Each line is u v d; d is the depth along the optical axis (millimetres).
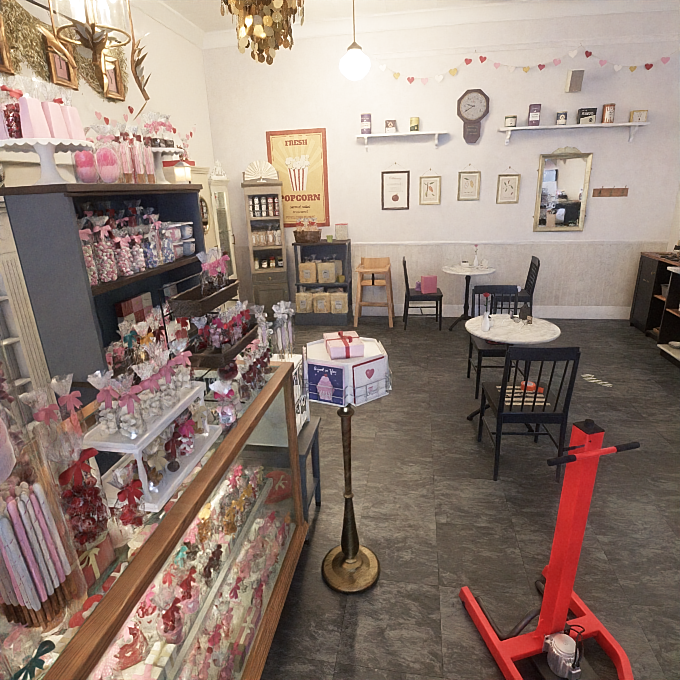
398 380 4066
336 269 5863
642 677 1529
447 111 5187
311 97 5387
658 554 2050
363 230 5811
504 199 5393
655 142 4923
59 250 1830
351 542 1952
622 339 4894
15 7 1967
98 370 1998
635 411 3353
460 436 3120
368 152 5486
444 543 2183
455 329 5445
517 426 3218
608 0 4508
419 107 5224
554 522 2286
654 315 4865
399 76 5151
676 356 4066
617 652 1542
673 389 3678
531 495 2495
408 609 1842
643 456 2799
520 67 4914
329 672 1603
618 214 5233
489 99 5026
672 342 4310
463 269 5241
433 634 1730
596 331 5188
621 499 2427
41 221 1800
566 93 4920
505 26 4809
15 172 3003
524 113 5057
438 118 5228
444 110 5189
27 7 2940
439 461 2845
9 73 1924
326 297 5684
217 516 1733
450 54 4989
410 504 2466
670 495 2436
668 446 2891
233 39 5278
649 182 5065
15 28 1977
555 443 2627
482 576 1985
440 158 5369
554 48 4798
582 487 1353
